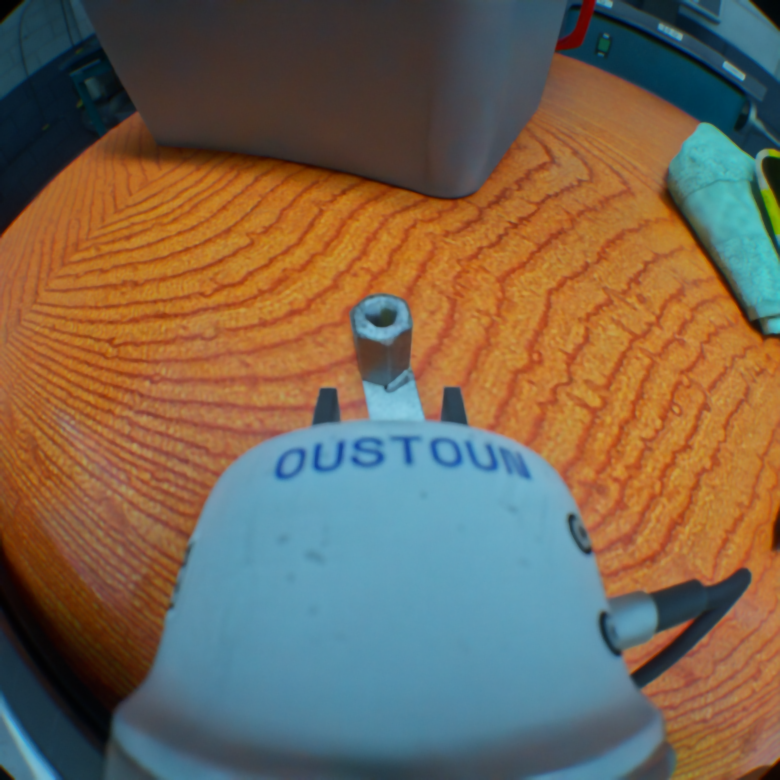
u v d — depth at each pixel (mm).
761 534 96
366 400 118
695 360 130
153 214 173
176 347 135
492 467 53
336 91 126
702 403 121
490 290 143
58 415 124
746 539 96
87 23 1019
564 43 203
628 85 295
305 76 122
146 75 138
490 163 159
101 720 66
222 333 137
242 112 156
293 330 136
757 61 325
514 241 154
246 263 151
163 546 105
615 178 183
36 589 92
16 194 1605
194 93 149
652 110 260
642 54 390
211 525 51
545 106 225
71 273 160
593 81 278
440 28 82
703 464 111
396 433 57
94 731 60
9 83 875
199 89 145
